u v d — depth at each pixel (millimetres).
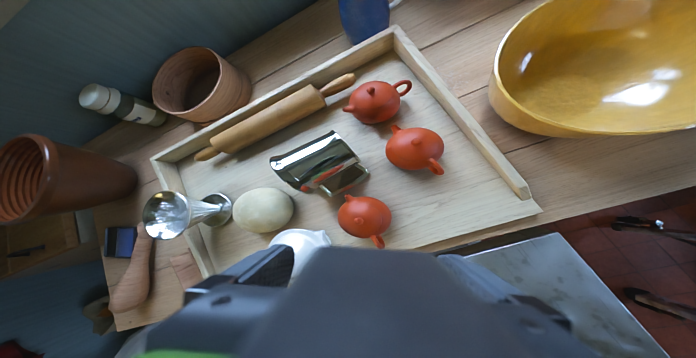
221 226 399
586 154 268
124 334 1070
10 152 415
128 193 500
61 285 986
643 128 204
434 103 312
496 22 319
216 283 61
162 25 388
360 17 312
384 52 339
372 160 329
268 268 81
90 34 365
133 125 548
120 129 563
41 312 900
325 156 257
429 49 344
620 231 833
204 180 426
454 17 338
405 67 331
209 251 400
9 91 412
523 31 235
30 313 877
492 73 236
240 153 407
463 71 324
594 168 264
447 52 335
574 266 284
